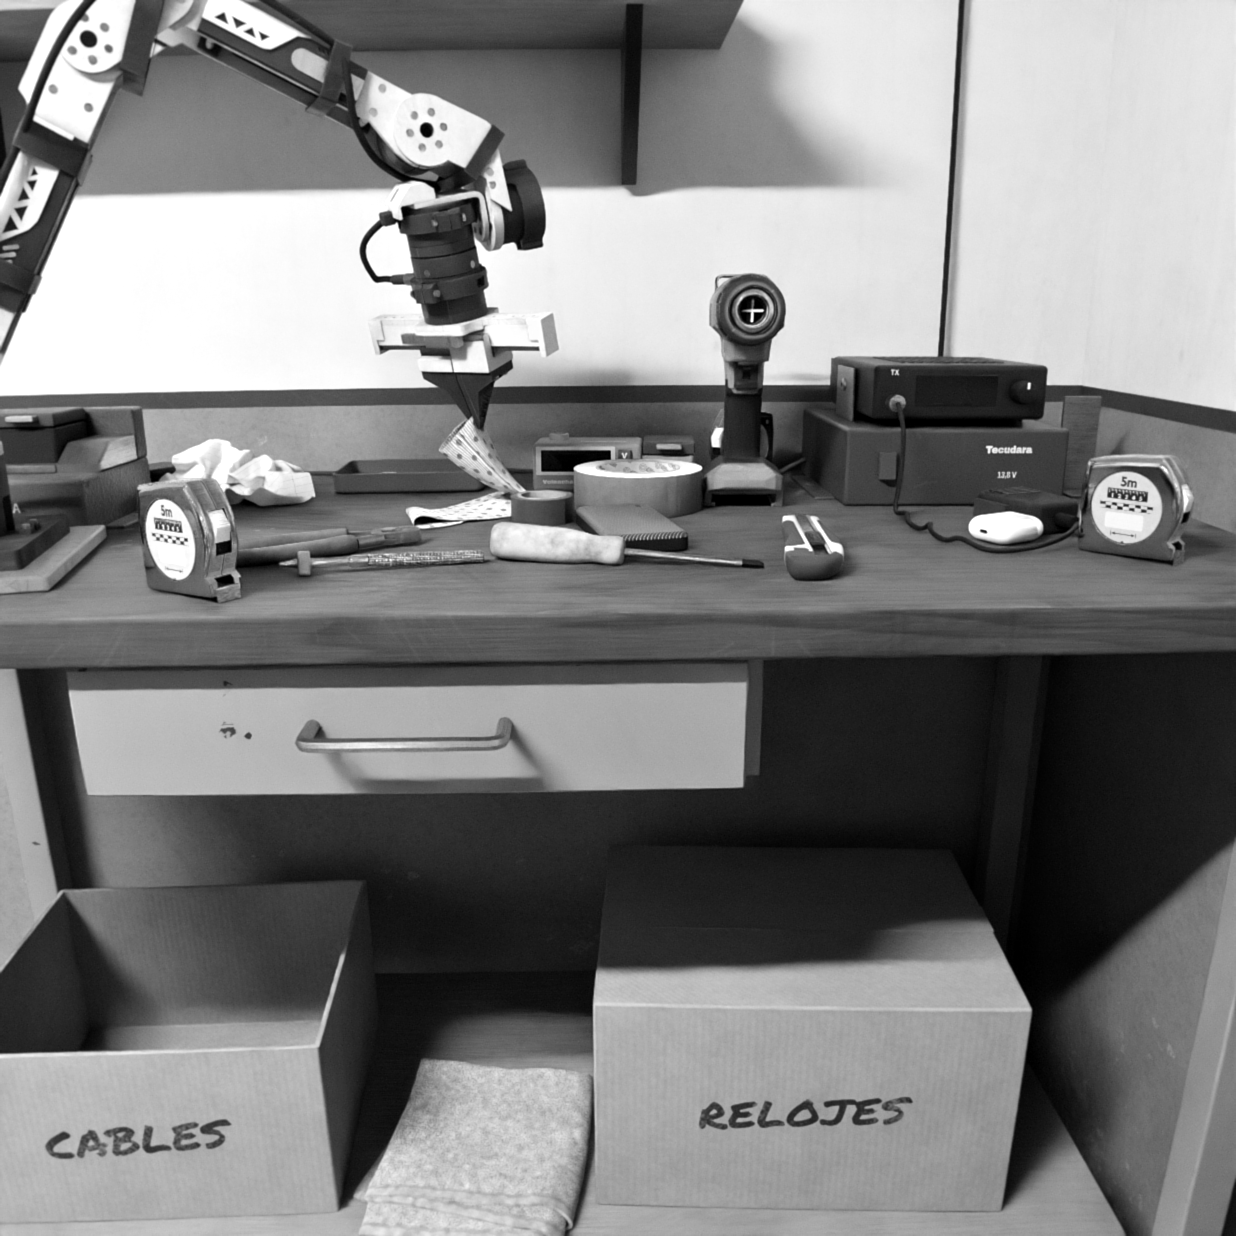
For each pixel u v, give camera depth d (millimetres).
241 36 750
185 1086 955
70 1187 979
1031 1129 1109
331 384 1212
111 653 672
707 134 1146
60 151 721
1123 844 1147
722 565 784
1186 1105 875
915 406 1000
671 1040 960
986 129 1150
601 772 723
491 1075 1154
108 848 1375
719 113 1140
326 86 781
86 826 1365
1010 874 1351
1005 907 1365
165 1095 956
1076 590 718
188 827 1369
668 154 1151
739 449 1038
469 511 983
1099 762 1203
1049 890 1340
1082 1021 1244
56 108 720
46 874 1316
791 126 1145
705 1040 958
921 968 998
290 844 1379
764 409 1233
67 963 1210
